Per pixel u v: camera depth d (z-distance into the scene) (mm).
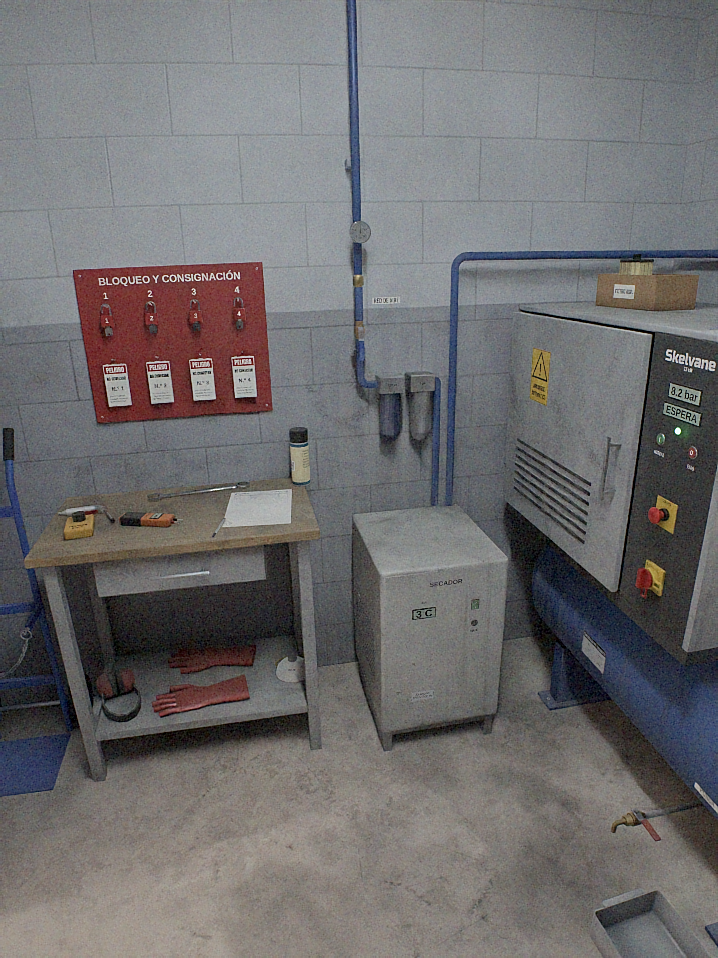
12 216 1812
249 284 2000
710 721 1448
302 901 1603
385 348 2170
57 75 1710
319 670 2552
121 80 1746
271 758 2095
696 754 1470
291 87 1837
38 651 2311
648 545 1504
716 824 1772
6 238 1829
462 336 2208
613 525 1611
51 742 2172
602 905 1483
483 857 1712
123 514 1894
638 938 1468
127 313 1959
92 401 2042
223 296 1997
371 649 2114
